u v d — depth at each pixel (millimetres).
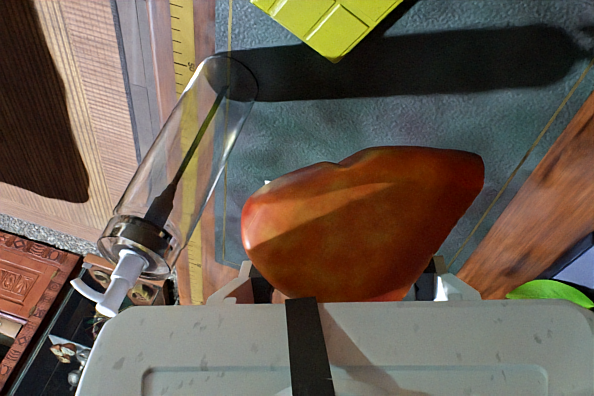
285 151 451
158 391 209
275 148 452
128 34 1670
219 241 594
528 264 477
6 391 2635
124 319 243
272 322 233
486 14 313
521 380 198
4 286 2858
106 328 239
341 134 418
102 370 217
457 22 322
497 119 367
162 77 425
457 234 472
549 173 391
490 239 465
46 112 2082
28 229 2956
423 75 357
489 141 383
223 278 659
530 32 314
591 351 199
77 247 2952
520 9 305
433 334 219
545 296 471
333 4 317
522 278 494
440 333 219
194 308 246
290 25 335
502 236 458
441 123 383
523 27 313
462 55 337
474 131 380
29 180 2520
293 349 205
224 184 510
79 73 1860
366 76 370
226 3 356
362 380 205
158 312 245
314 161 451
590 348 201
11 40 1828
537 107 351
